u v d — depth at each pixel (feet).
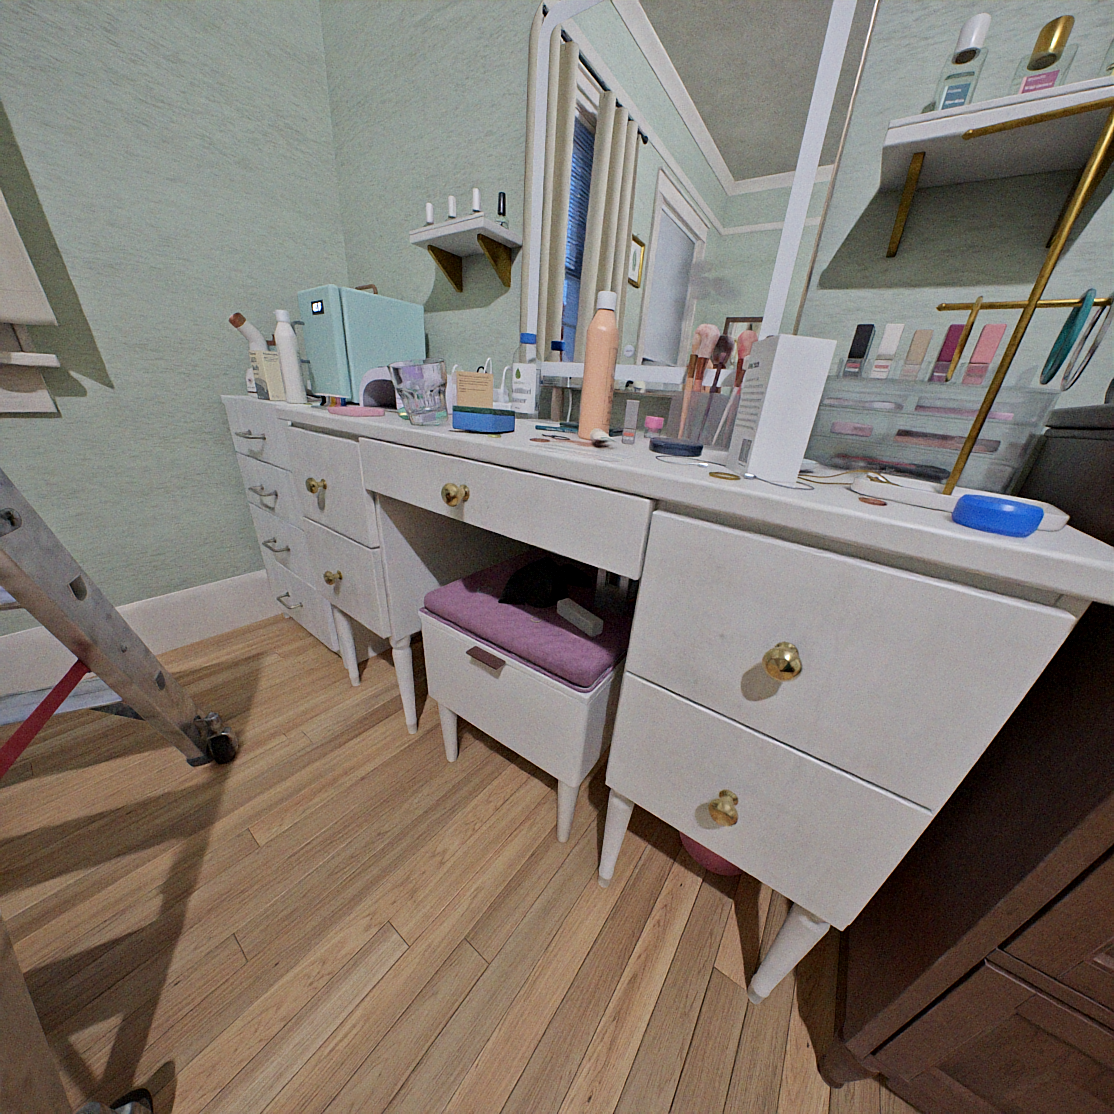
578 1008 1.787
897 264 1.813
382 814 2.569
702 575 1.226
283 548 3.566
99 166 2.659
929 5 1.513
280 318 2.803
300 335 3.993
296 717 3.241
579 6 2.033
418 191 3.287
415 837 2.454
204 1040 1.574
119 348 3.014
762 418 1.187
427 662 2.578
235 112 3.106
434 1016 1.720
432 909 2.104
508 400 3.177
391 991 1.783
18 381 2.639
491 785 2.847
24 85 2.329
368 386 2.867
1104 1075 0.975
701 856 2.401
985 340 1.349
